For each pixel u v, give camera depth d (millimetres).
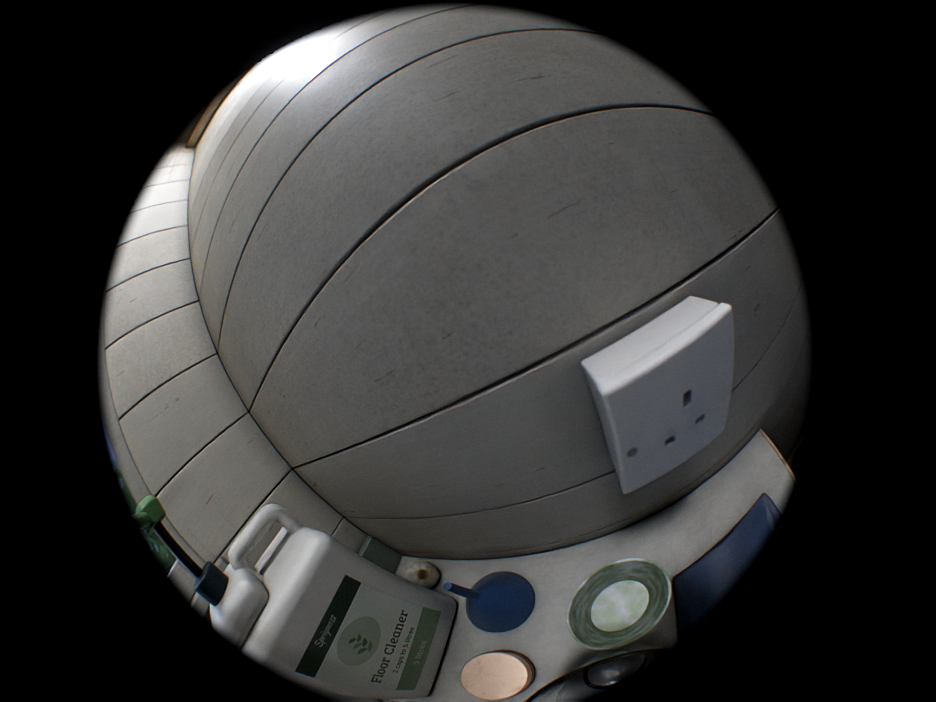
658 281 75
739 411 75
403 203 89
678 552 74
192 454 108
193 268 148
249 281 127
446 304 105
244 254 117
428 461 153
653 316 82
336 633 55
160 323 92
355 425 155
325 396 151
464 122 63
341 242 101
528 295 95
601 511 146
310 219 98
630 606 61
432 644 94
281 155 76
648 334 76
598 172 62
